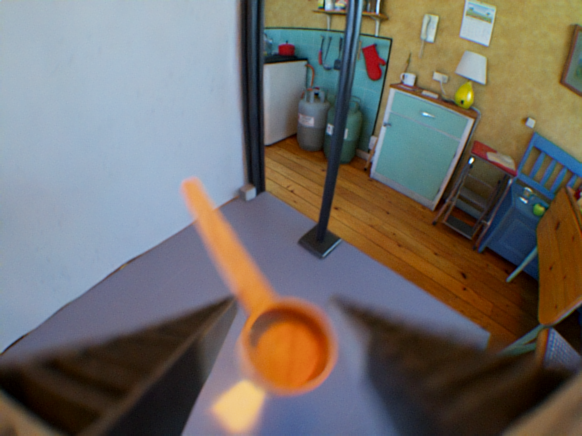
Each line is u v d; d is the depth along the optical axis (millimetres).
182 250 429
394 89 1426
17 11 82
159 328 75
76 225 285
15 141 161
